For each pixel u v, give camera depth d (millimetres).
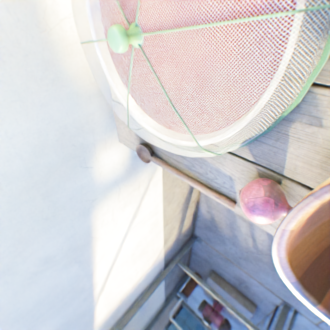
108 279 1194
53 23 470
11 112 484
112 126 728
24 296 764
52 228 724
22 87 479
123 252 1189
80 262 928
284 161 325
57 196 682
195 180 481
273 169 345
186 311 3415
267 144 330
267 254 1530
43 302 857
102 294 1218
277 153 326
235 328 2576
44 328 939
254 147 349
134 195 1020
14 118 494
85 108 621
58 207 704
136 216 1123
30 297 789
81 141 660
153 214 1266
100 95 640
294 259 233
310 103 264
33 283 769
